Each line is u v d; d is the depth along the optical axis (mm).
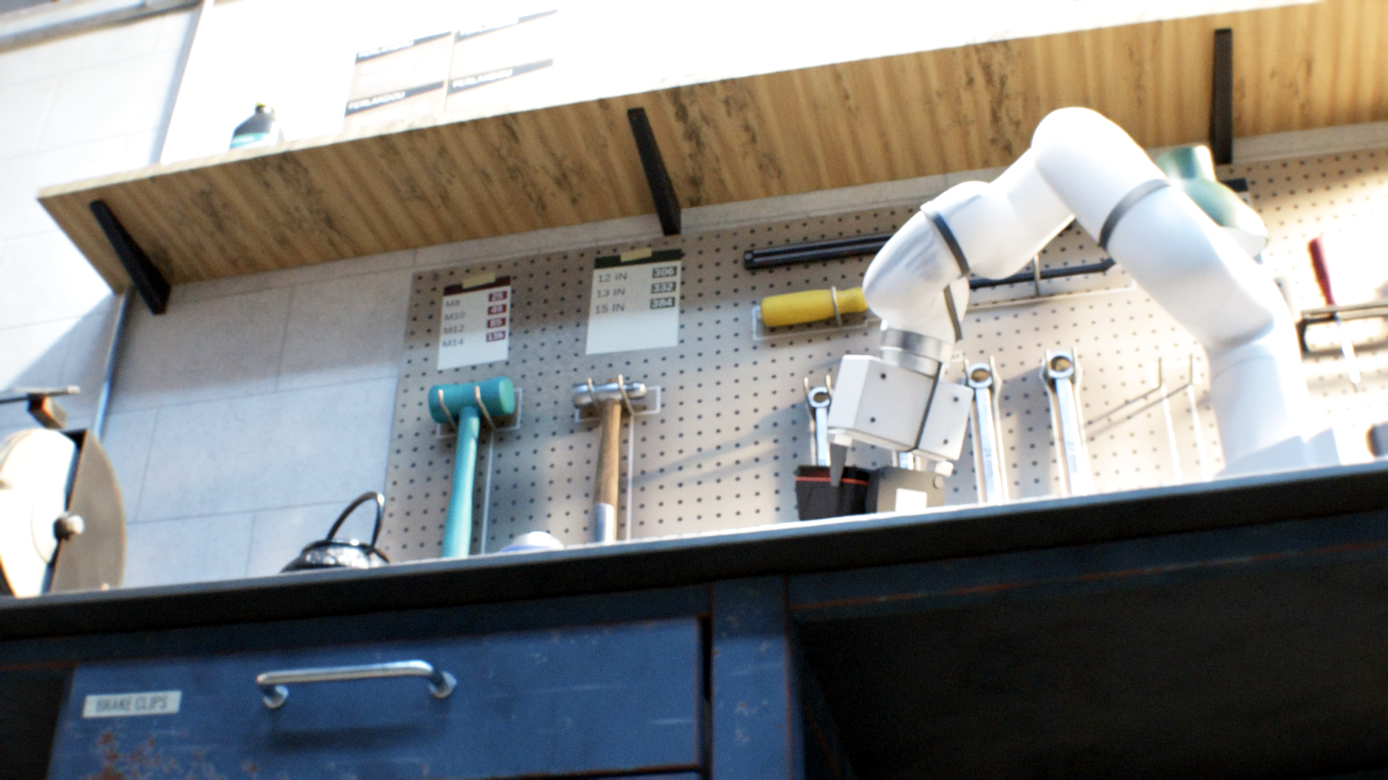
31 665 1285
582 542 2050
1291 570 1121
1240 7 1987
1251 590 1217
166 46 2842
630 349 2200
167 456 2307
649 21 2580
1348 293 1999
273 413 2305
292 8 2814
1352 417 1903
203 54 2802
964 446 2004
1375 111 2138
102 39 2904
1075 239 2139
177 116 2692
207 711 1206
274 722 1188
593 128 2190
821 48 2183
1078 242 2135
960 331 1615
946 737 1480
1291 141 2174
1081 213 1349
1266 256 2057
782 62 2102
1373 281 2000
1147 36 2029
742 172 2269
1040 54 2062
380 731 1165
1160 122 2170
